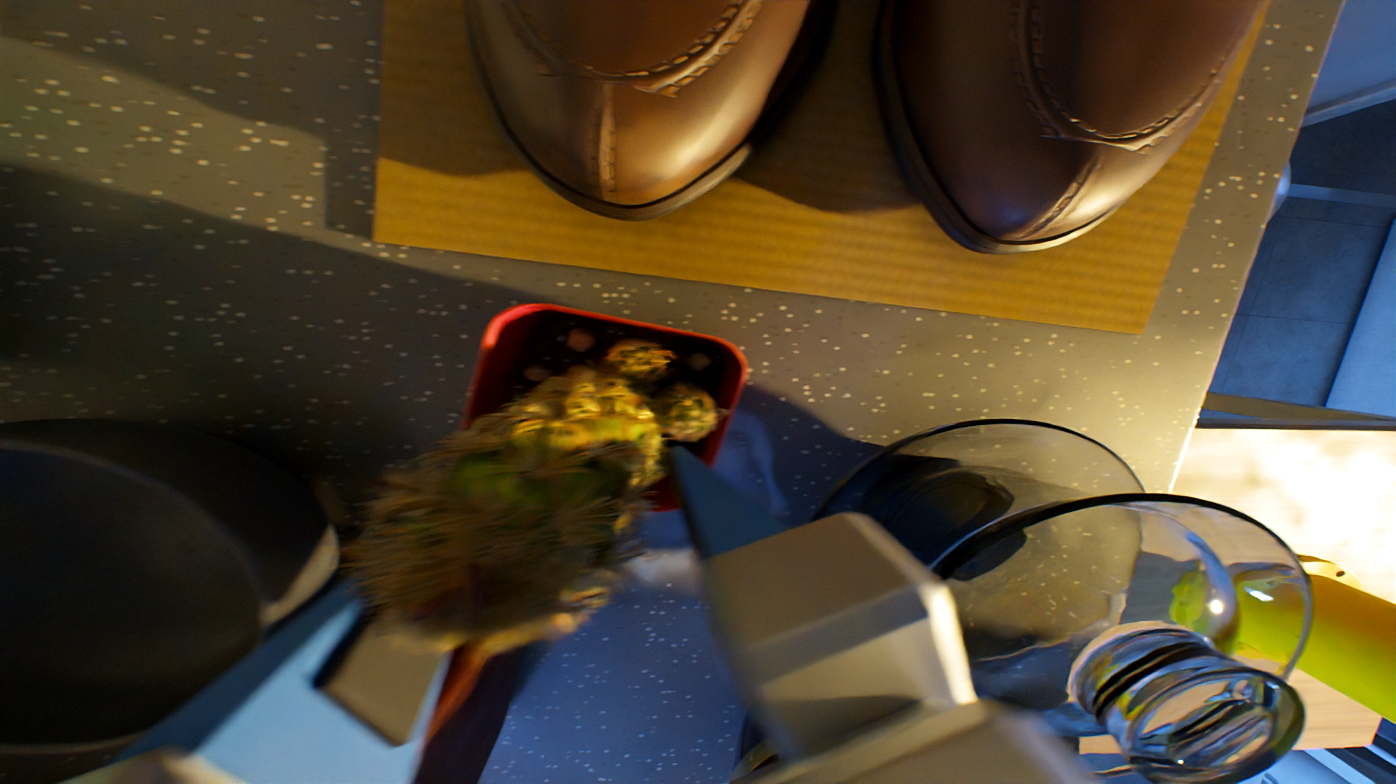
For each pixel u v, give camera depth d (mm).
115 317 138
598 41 95
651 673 179
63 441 102
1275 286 1144
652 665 178
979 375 163
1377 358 1134
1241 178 155
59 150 128
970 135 116
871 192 144
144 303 137
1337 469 343
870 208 145
